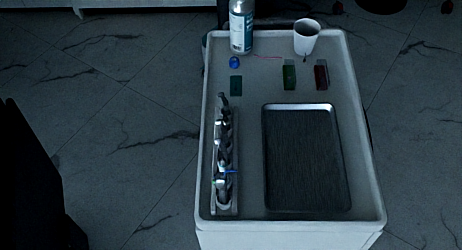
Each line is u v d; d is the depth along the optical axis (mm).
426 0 2490
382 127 1951
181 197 1776
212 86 1031
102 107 2093
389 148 1880
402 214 1690
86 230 1704
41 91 2175
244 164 893
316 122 951
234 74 1052
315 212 804
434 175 1790
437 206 1704
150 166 1875
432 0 2488
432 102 2027
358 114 950
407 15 2416
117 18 2507
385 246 1615
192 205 1752
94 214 1745
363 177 863
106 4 2392
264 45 1111
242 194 851
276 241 876
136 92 2144
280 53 1090
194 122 2013
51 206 1020
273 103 969
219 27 1968
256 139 931
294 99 995
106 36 2413
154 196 1784
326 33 1119
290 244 891
